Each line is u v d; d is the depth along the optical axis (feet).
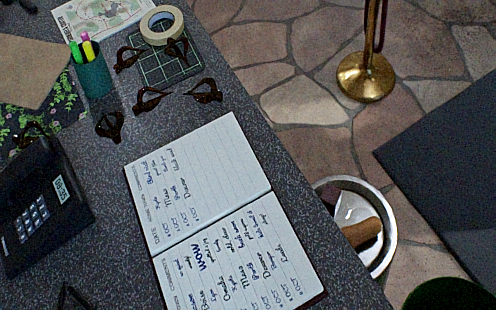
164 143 3.673
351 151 7.256
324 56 8.446
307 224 3.160
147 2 4.666
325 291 2.881
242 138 3.536
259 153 3.527
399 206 6.640
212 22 9.285
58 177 3.298
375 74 7.865
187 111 3.835
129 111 3.900
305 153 7.310
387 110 7.617
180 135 3.702
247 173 3.356
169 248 3.150
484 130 7.185
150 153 3.546
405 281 6.040
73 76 4.206
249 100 3.832
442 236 6.291
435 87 7.782
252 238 3.082
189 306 2.874
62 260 3.197
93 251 3.211
